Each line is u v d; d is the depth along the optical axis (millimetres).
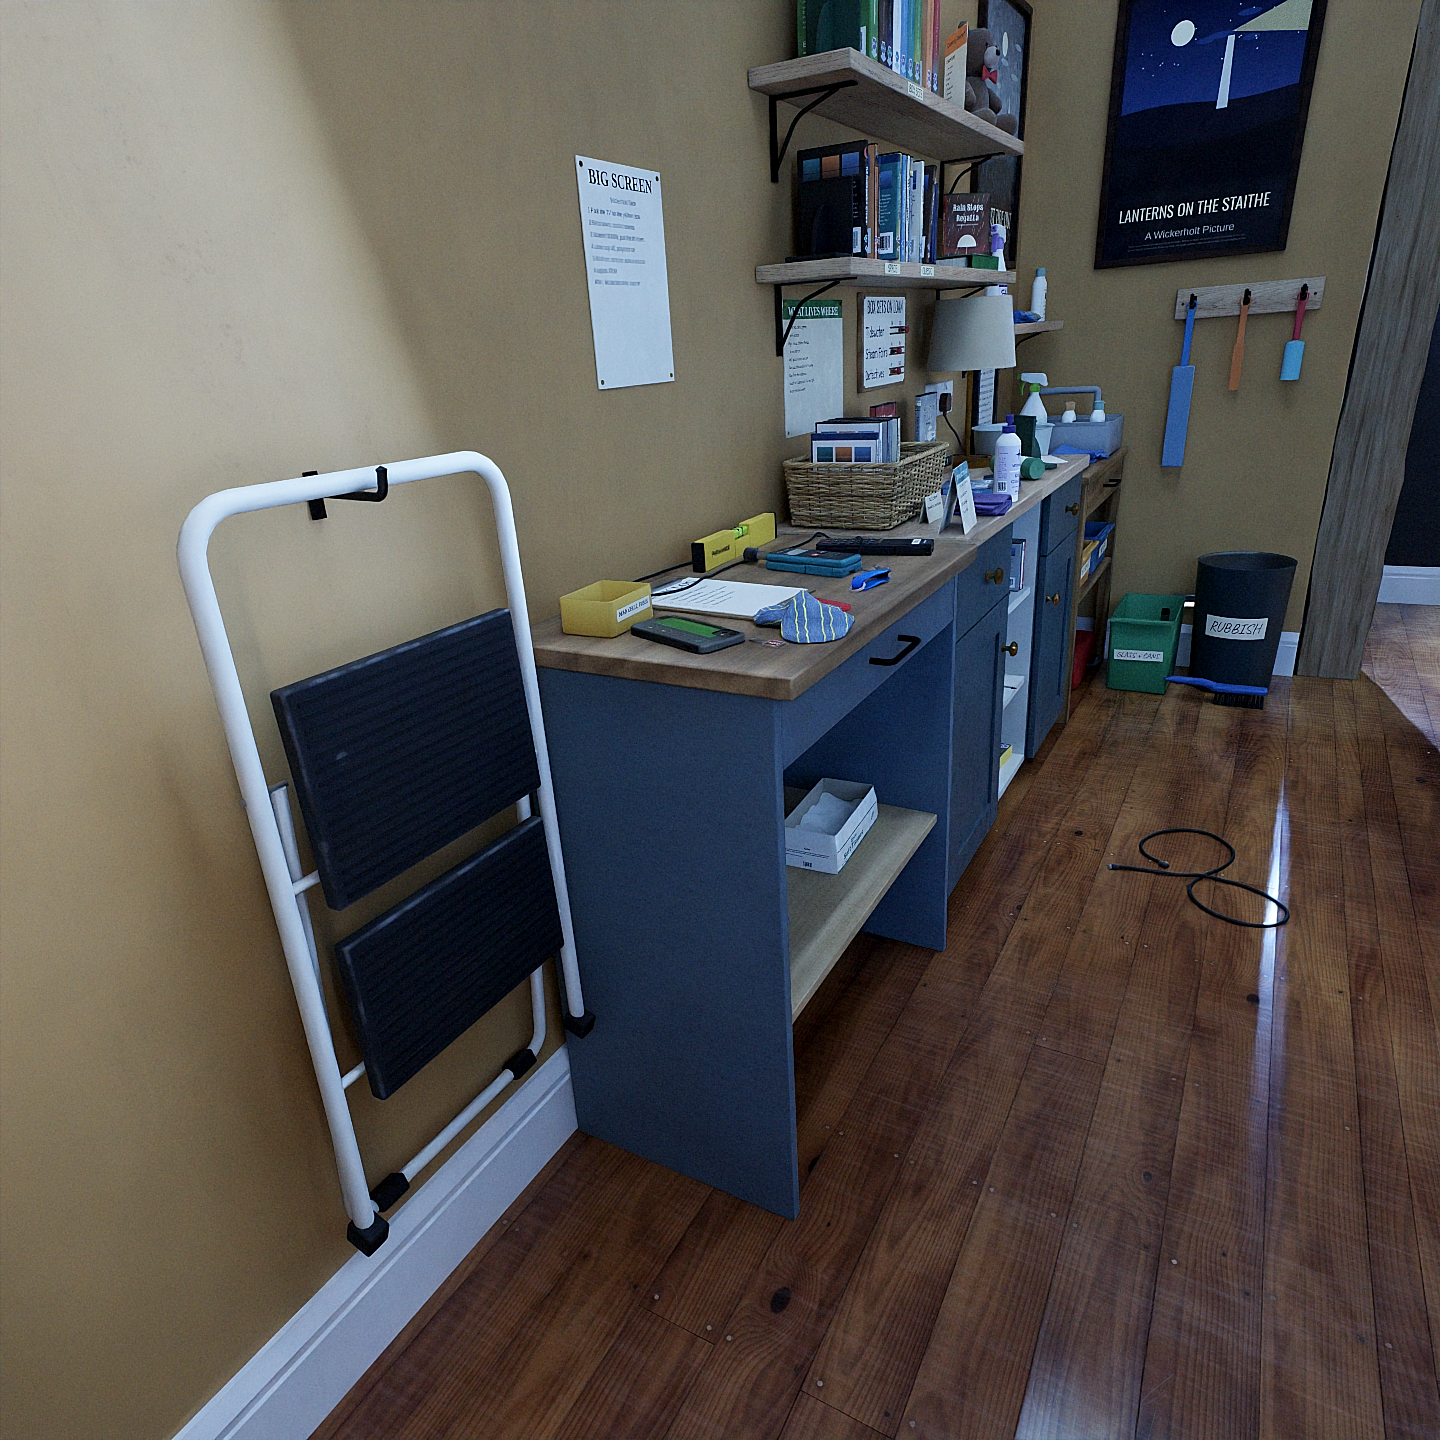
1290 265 3015
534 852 1262
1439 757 2730
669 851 1285
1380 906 2080
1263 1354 1218
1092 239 3241
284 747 939
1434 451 3901
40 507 814
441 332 1157
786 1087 1330
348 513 1074
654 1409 1188
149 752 918
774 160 1785
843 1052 1739
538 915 1281
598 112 1354
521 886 1245
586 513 1443
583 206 1346
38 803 842
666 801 1257
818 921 1568
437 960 1128
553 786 1352
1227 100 2951
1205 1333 1243
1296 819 2444
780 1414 1175
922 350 2632
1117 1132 1542
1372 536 3156
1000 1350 1232
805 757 2001
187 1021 990
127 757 901
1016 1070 1677
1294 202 2962
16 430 793
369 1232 1107
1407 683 3259
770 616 1270
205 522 841
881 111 1924
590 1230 1424
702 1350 1251
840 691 1304
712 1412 1181
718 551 1645
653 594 1453
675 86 1501
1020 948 1999
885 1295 1306
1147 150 3083
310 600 1047
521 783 1215
